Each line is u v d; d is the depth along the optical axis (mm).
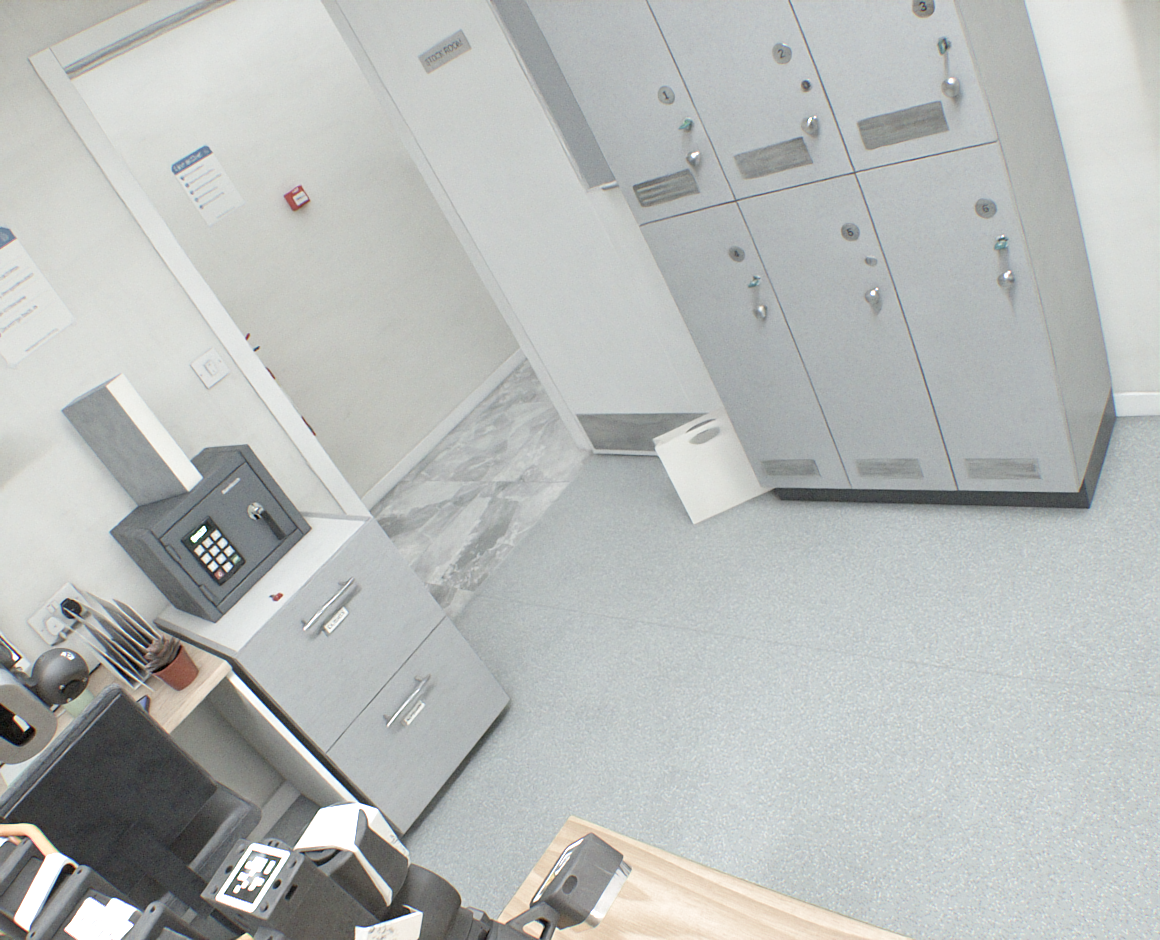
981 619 1868
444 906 405
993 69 1471
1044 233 1672
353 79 3912
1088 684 1600
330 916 348
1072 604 1769
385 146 4062
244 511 2053
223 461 2033
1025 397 1800
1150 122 1644
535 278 2895
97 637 1936
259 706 1850
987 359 1795
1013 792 1507
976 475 2018
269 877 342
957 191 1583
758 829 1724
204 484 1977
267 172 3641
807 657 2041
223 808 1779
